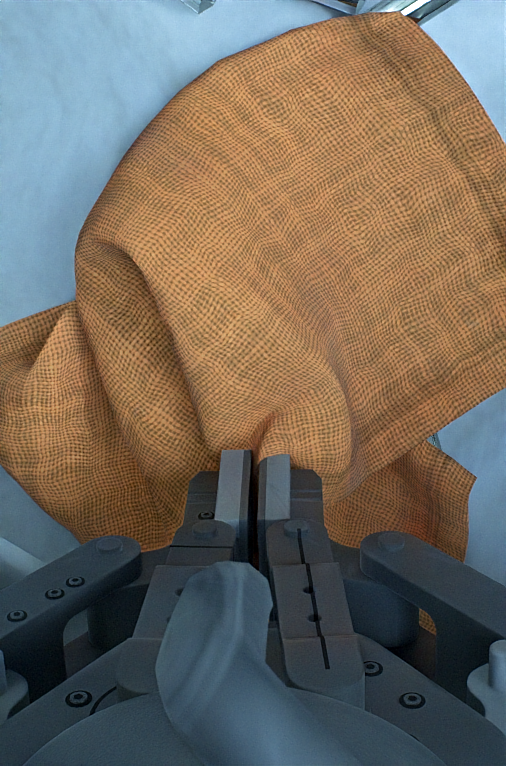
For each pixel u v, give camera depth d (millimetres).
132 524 337
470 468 340
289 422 295
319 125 317
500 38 315
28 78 323
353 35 303
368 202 322
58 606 237
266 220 307
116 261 307
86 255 305
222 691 60
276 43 308
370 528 341
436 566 245
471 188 322
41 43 321
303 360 293
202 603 66
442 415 319
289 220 311
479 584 239
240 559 270
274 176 310
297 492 286
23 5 319
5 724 207
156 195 297
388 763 163
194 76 321
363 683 202
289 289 305
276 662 220
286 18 317
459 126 318
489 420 336
